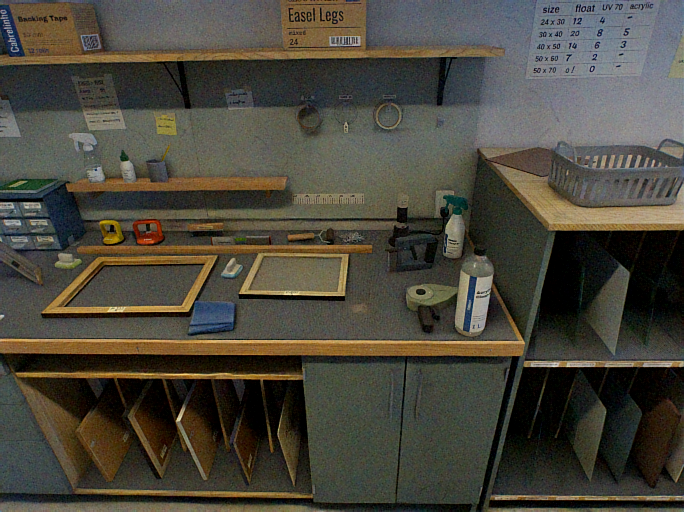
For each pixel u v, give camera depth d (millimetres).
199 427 1685
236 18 1513
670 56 1537
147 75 1594
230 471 1733
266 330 1287
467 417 1397
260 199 1820
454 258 1649
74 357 1445
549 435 1854
